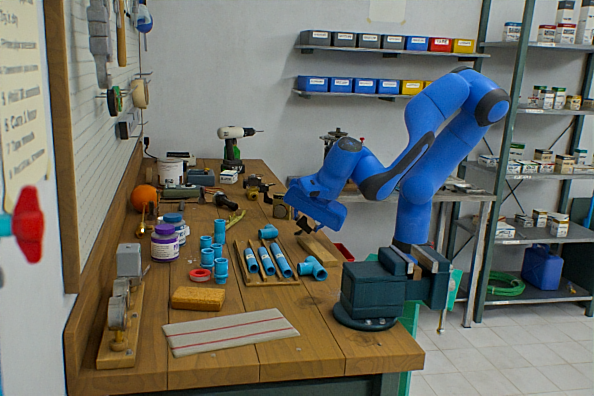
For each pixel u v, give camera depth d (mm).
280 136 3030
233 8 2789
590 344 2968
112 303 947
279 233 1736
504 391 2493
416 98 1493
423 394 2435
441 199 2792
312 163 3115
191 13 2755
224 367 977
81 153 975
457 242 3469
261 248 1494
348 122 3090
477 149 3310
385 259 1168
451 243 3416
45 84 803
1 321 590
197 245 1588
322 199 1580
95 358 984
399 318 1805
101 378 933
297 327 1131
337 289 1330
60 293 893
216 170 2655
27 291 694
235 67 2873
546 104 2890
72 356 910
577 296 3251
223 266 1311
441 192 2868
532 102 2952
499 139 3322
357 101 3066
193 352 1011
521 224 3312
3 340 596
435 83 1484
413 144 1465
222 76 2872
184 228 1565
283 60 2915
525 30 2688
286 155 3068
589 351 2892
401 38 2792
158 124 2874
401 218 1728
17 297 650
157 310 1176
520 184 3443
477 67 3116
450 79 1468
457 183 3072
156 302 1213
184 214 1892
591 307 3279
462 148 1615
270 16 2838
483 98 1477
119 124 1522
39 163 748
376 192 1467
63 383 914
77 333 923
